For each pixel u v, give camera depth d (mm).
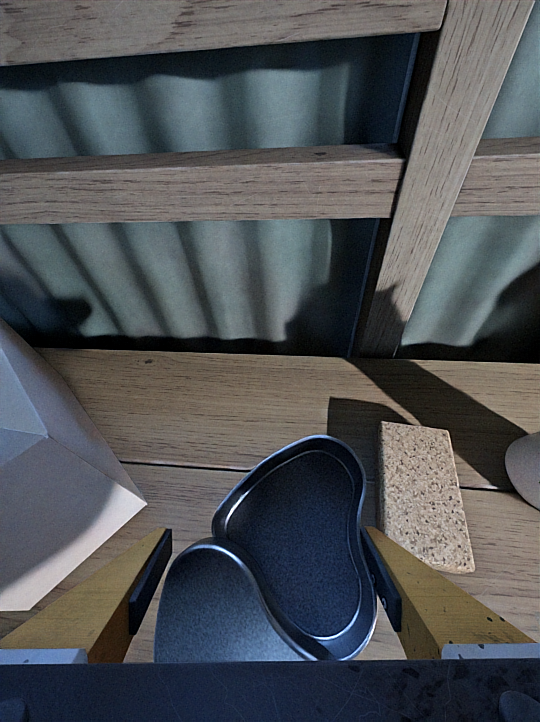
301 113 253
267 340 460
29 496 181
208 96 250
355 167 230
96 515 236
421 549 223
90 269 382
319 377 362
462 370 356
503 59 176
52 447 174
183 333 465
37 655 60
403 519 236
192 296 423
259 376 369
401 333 354
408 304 320
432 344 447
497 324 409
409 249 272
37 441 166
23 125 270
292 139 266
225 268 372
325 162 230
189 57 231
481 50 174
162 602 98
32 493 181
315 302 400
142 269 377
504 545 245
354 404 336
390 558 95
